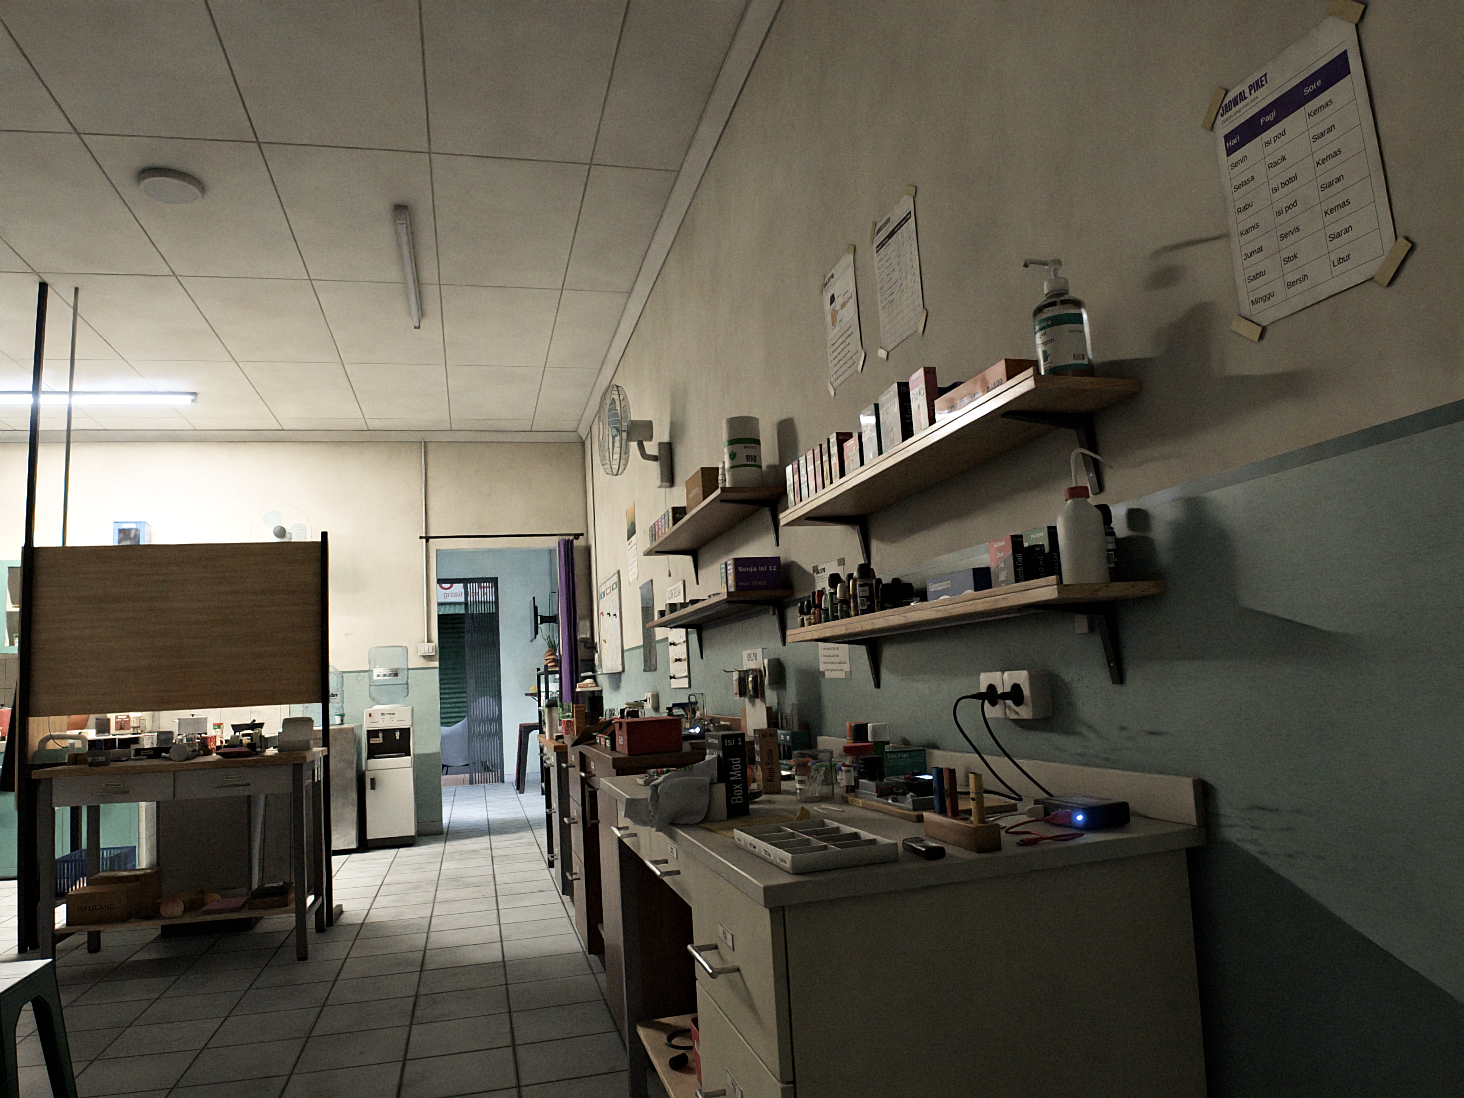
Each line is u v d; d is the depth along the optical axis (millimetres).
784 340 2756
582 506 7452
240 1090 2386
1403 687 922
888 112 2042
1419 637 904
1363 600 966
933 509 1896
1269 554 1086
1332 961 1003
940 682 1882
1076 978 1131
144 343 5058
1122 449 1336
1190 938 1181
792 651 2752
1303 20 1006
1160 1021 1153
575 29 2855
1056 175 1465
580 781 3359
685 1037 2122
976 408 1396
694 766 1567
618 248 4363
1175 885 1186
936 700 1900
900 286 2008
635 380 5198
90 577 4141
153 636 4177
